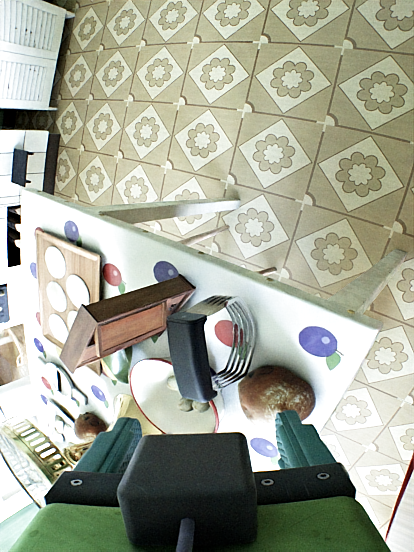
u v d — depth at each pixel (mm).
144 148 1523
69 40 1650
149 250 561
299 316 442
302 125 1113
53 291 750
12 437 474
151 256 562
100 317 397
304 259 1237
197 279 520
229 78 1208
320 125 1079
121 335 434
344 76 982
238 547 70
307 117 1095
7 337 2832
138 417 670
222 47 1183
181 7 1222
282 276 1302
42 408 1025
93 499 93
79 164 1806
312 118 1086
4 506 2233
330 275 1196
